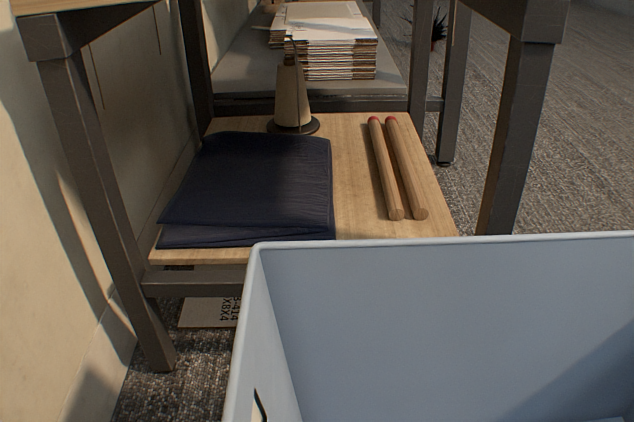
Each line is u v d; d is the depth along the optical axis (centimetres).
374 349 42.2
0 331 38.0
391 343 41.8
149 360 60.7
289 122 79.9
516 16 36.0
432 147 119.3
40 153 45.6
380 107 101.5
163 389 60.9
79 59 38.3
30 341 42.5
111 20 43.6
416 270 37.6
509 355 43.3
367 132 81.7
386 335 41.3
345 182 67.7
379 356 42.7
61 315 48.8
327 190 64.9
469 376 44.7
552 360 44.0
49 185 47.4
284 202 62.1
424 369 43.8
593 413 49.5
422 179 68.1
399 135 76.1
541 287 38.9
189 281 52.6
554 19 34.5
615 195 99.5
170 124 90.2
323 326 40.6
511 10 36.9
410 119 86.3
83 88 39.4
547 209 95.2
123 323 64.8
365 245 36.2
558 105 145.5
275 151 73.6
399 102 100.8
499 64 182.6
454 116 102.1
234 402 24.8
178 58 94.6
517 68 37.8
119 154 66.3
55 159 48.6
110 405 57.6
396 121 83.2
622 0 374.5
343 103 100.8
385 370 43.7
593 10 315.4
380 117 87.1
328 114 88.7
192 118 106.2
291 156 72.4
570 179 105.5
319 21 117.3
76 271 52.9
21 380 40.4
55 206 48.6
